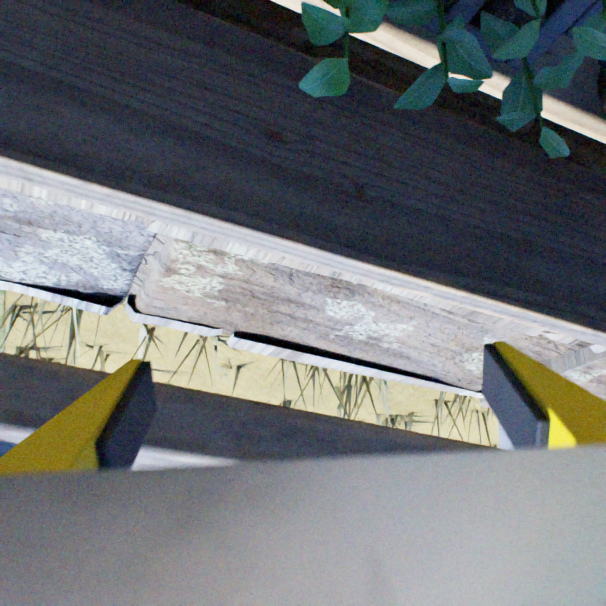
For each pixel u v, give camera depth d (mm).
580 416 100
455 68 388
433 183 549
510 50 313
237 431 204
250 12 711
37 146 405
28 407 181
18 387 182
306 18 331
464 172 572
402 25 483
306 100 525
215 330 781
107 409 110
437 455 50
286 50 539
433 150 566
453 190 556
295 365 3323
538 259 566
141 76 463
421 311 714
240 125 483
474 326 752
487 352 130
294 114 512
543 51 449
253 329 778
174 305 727
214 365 3174
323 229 476
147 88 461
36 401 182
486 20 383
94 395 116
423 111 583
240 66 509
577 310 560
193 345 2936
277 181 476
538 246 573
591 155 890
